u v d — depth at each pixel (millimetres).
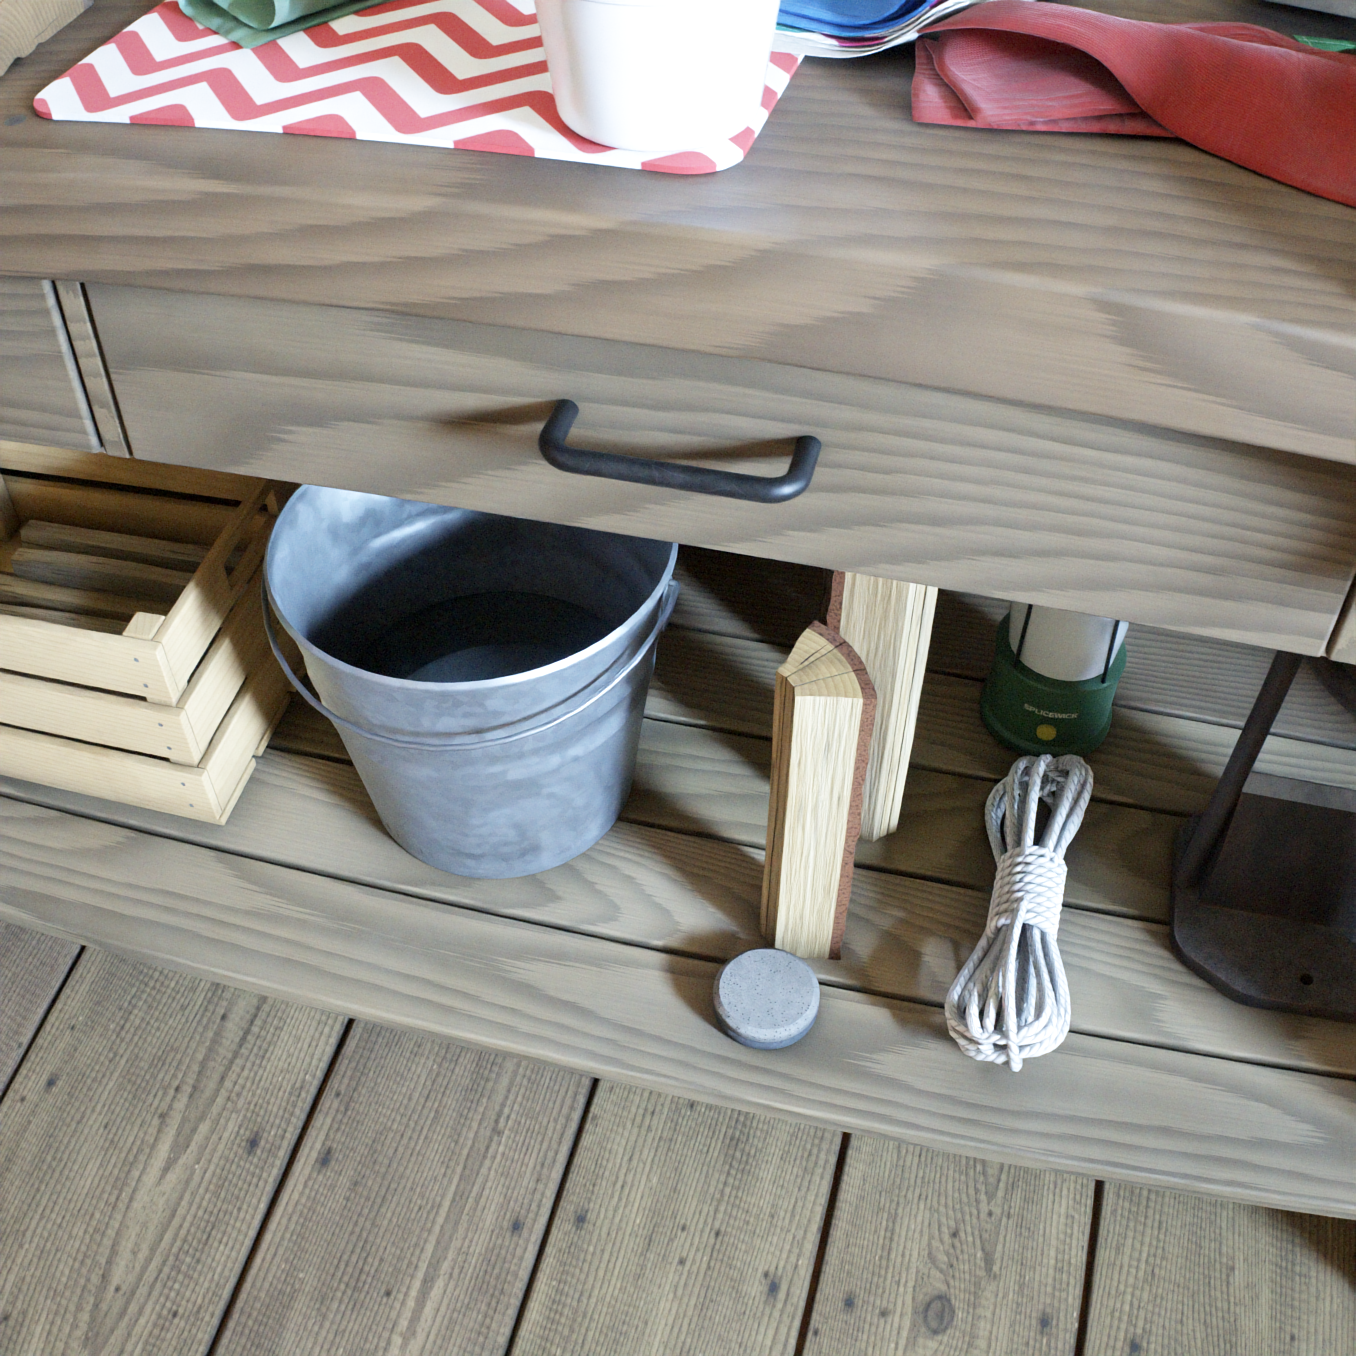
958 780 1193
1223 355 455
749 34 473
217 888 1115
